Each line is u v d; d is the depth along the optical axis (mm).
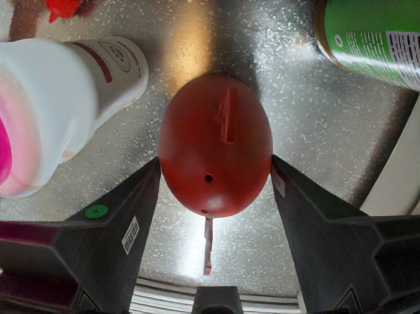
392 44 79
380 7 79
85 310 59
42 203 231
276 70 169
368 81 168
